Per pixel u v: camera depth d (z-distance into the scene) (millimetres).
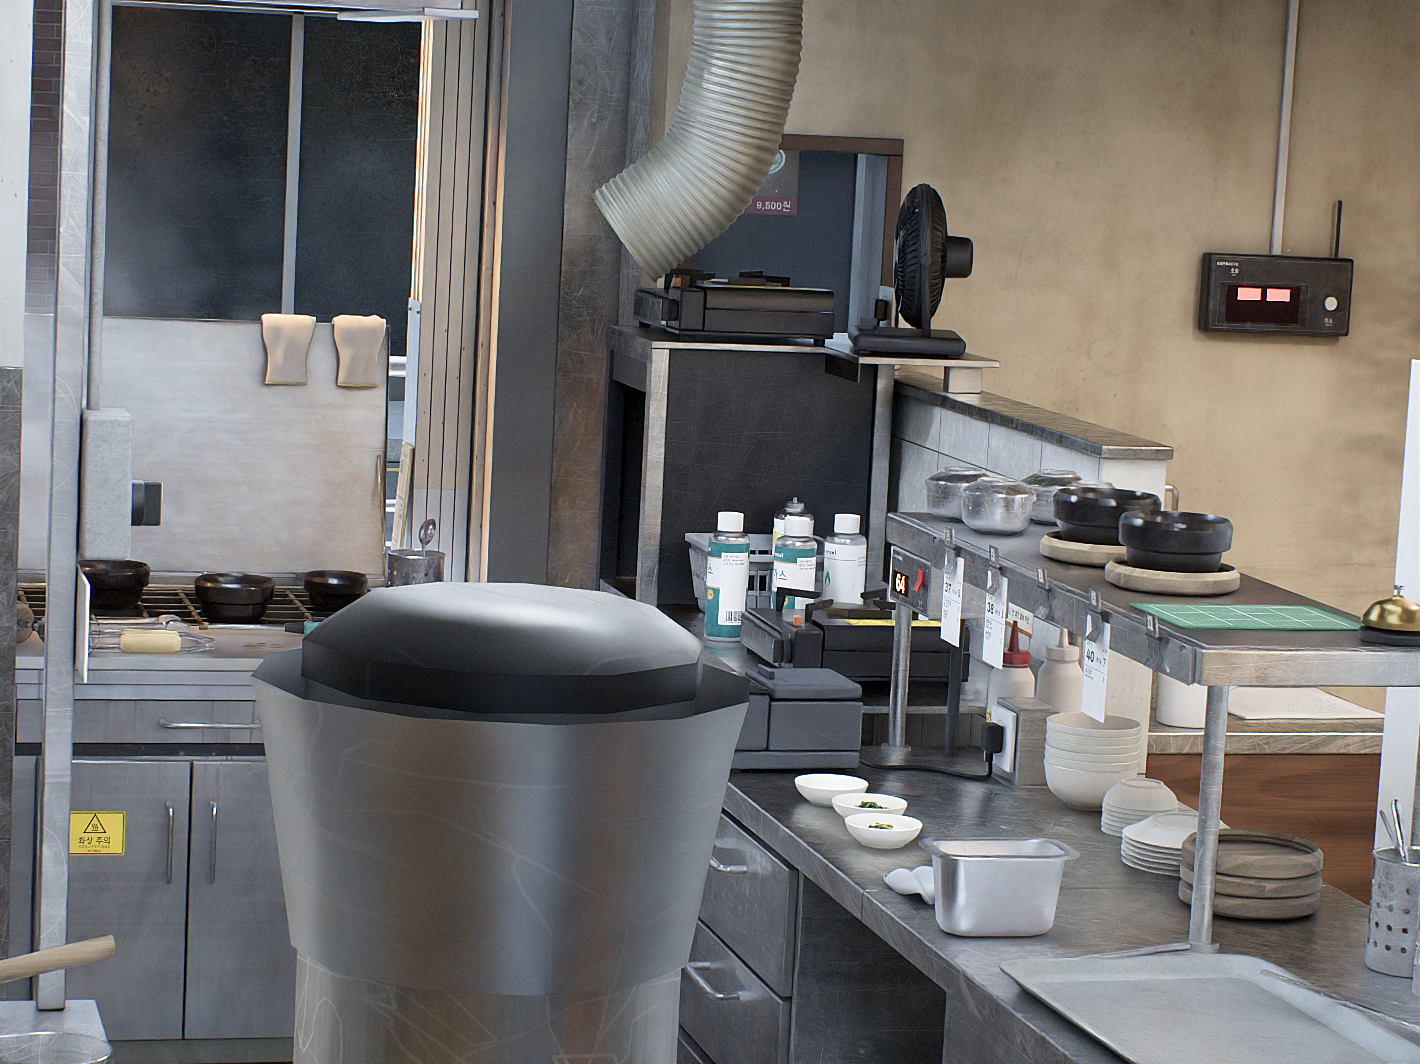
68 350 3557
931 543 4853
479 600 281
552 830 264
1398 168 6697
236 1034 5951
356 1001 271
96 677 5809
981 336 6529
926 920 4039
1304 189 6654
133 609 6353
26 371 6557
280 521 6690
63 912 3634
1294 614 4193
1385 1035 3558
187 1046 5950
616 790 266
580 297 6631
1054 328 6563
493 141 6609
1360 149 6672
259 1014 5956
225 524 6663
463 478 6723
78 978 5868
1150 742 5336
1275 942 4018
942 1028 4543
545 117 6567
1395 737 4657
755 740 4855
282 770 274
